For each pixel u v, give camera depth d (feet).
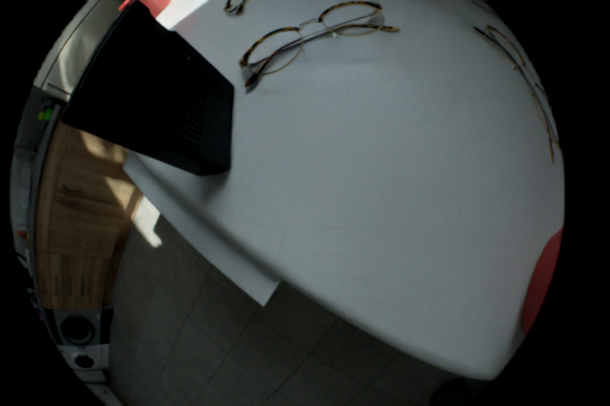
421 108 0.412
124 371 4.468
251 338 3.293
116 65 0.243
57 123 2.175
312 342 2.959
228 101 0.557
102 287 4.243
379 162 0.428
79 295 3.563
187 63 0.407
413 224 0.385
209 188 0.562
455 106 0.383
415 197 0.392
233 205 0.527
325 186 0.459
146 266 4.431
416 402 2.072
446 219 0.362
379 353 2.583
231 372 3.285
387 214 0.406
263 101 0.553
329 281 0.421
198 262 3.904
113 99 0.248
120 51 0.244
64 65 1.658
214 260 0.589
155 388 3.884
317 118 0.492
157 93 0.334
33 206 2.032
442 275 0.346
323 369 2.800
